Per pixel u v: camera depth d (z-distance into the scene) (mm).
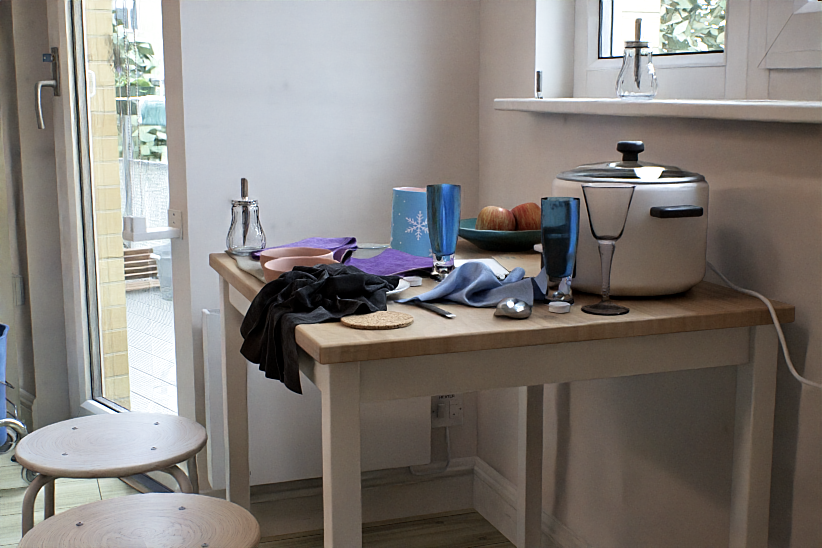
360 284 1512
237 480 2084
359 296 1513
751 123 1655
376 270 1766
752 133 1654
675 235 1541
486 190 2608
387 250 1855
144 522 1520
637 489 2034
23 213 3220
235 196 2456
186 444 1853
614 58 2219
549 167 2292
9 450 3192
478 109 2620
